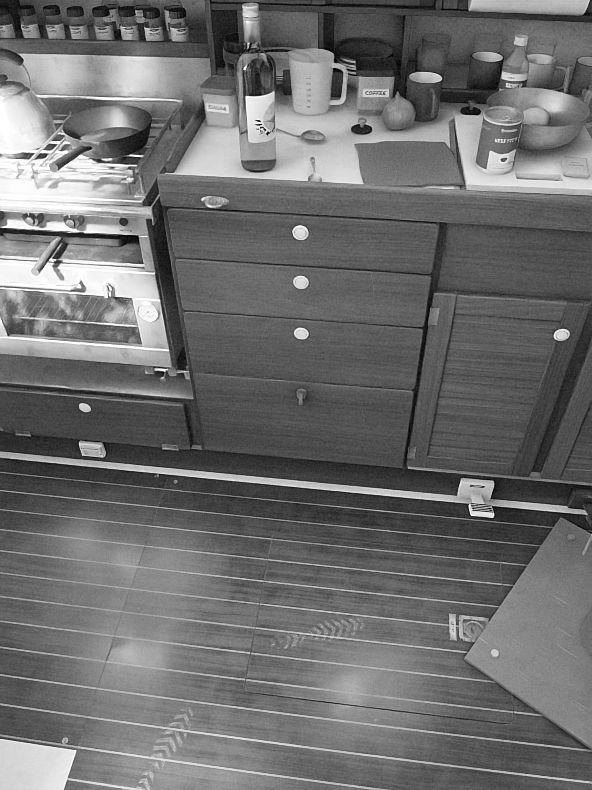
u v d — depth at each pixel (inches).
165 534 71.72
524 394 62.56
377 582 67.49
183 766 55.42
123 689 60.00
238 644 62.96
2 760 55.74
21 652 62.47
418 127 60.39
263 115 50.92
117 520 73.04
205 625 64.34
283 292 57.86
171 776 54.87
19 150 59.34
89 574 68.33
